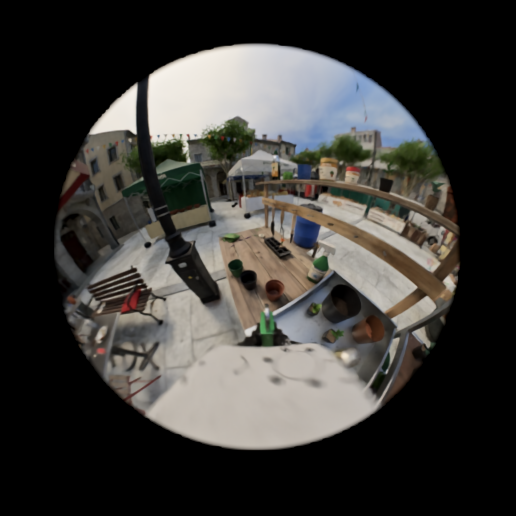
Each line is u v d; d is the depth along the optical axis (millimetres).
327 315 323
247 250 827
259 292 501
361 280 1228
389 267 1242
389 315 169
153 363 361
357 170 206
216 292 1256
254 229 1171
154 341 602
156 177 433
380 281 1073
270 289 496
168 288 1287
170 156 4292
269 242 852
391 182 116
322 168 317
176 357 543
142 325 708
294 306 390
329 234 2619
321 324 318
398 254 153
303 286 507
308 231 1168
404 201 89
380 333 145
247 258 742
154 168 391
